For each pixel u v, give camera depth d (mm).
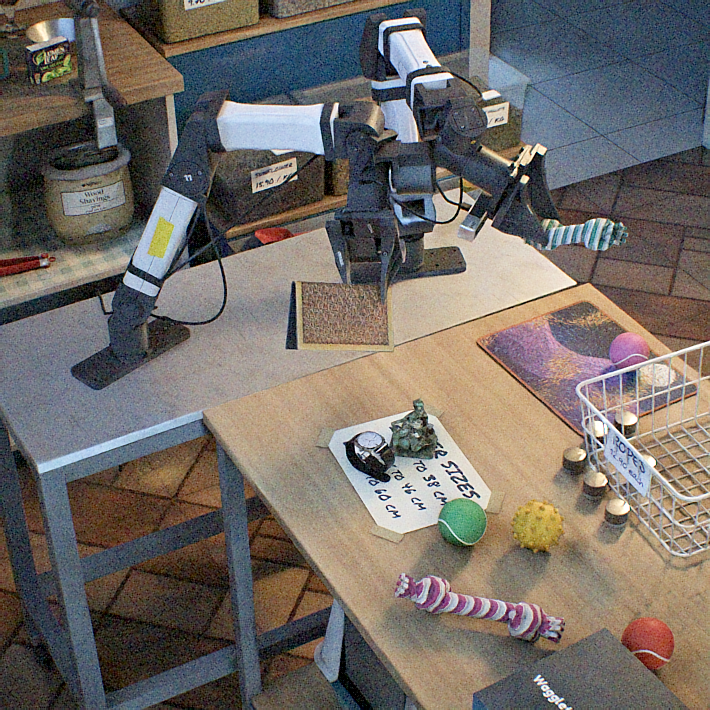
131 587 3055
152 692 2556
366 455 2156
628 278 3931
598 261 4000
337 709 2564
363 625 1890
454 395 2267
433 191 2123
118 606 3011
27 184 3480
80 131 3478
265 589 3042
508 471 2123
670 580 1939
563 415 2217
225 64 3264
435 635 1873
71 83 2920
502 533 2020
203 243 3776
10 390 2329
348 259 2125
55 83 2945
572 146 4520
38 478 2203
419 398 2127
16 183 3470
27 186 3472
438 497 2080
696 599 1910
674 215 4184
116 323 2314
